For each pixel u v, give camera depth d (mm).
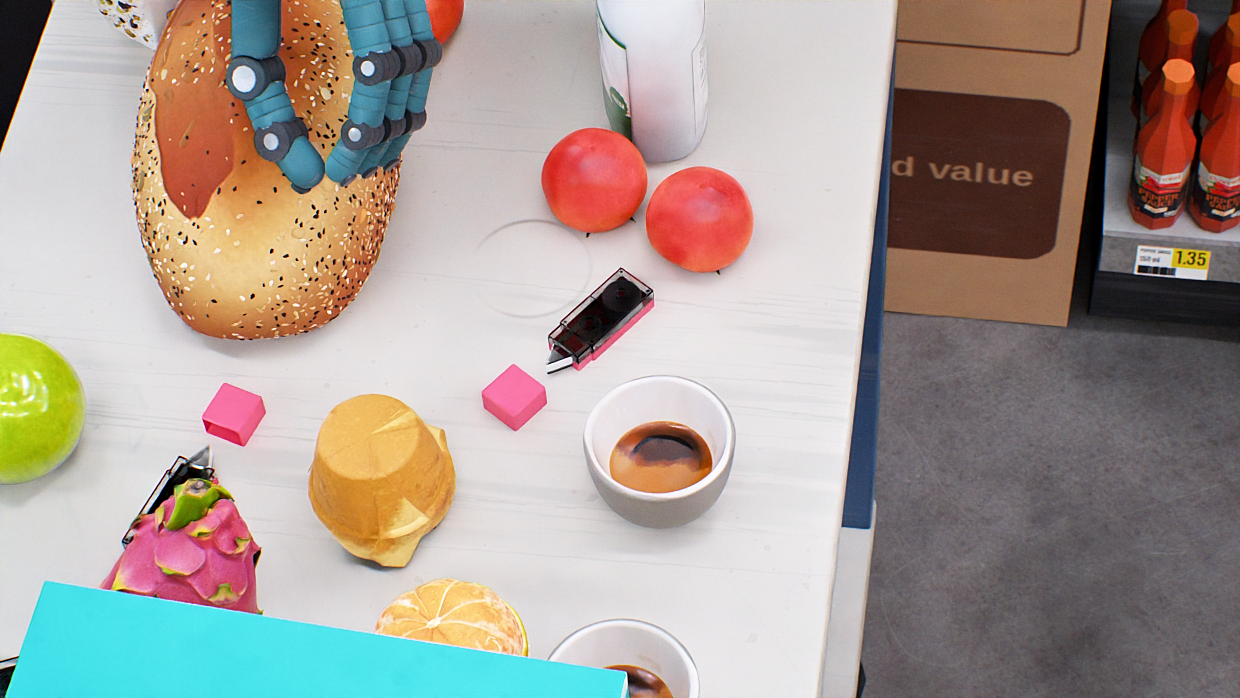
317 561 1353
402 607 1260
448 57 1545
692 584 1334
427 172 1496
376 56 1284
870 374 1935
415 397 1408
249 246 1377
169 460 1393
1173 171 2260
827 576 1333
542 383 1409
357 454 1313
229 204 1379
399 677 1029
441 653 1035
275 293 1386
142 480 1386
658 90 1434
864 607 2075
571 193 1432
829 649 2052
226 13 1428
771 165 1486
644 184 1448
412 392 1410
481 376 1414
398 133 1326
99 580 1352
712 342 1419
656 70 1421
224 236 1378
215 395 1397
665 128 1460
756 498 1361
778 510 1356
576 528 1356
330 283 1400
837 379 1401
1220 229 2314
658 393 1345
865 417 1981
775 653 1309
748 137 1498
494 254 1460
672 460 1343
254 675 1033
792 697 1294
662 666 1266
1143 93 2299
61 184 1506
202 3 1452
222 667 1036
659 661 1266
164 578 1257
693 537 1350
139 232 1482
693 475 1338
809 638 1313
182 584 1257
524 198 1481
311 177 1328
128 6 1527
